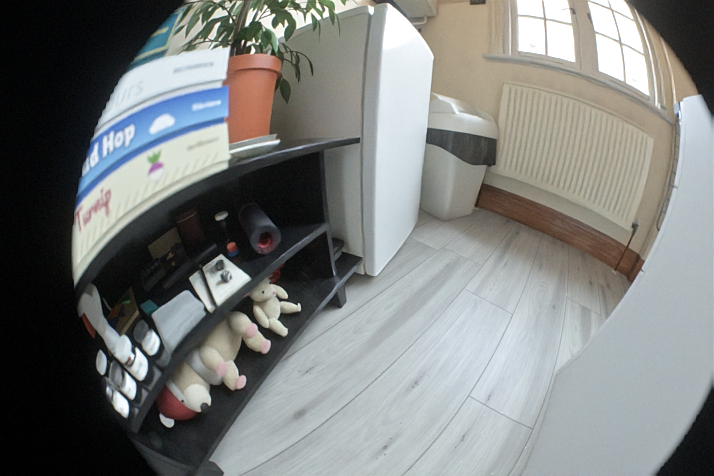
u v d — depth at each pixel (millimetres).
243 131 270
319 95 417
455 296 670
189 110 96
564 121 732
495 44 765
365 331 536
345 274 559
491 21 663
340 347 485
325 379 405
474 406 371
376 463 257
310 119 462
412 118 596
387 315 589
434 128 899
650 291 168
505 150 1030
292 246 364
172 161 101
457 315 603
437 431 324
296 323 407
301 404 341
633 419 75
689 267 77
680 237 104
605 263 906
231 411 205
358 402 371
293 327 397
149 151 66
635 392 105
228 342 268
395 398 388
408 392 402
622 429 82
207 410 155
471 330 557
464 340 529
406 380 427
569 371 347
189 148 117
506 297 674
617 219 724
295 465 216
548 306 636
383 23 275
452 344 518
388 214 638
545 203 1088
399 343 514
